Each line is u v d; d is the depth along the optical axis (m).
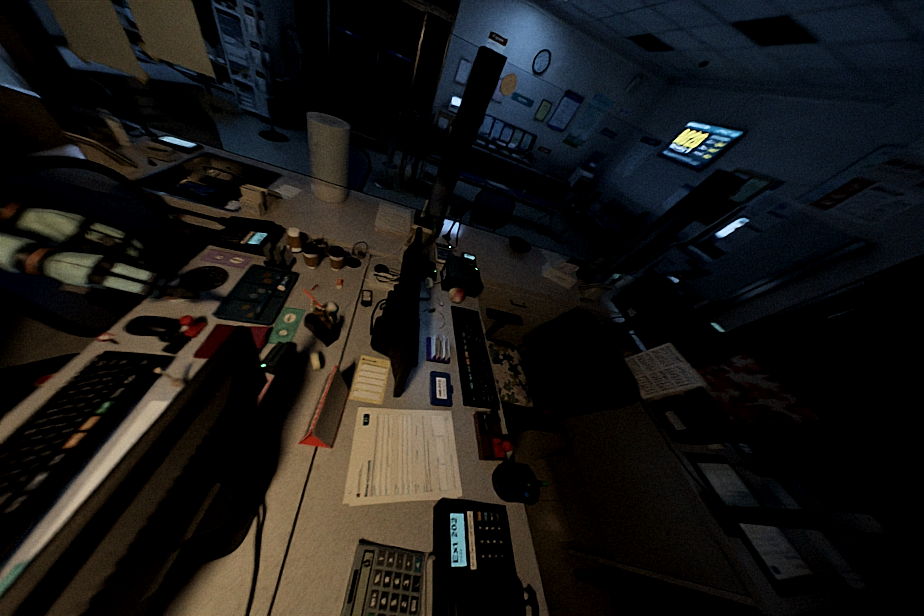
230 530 0.421
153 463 0.248
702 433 0.835
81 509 0.201
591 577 1.052
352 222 1.215
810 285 1.428
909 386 2.094
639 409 0.995
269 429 0.548
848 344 1.542
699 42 2.877
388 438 0.609
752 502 0.830
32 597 0.172
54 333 1.122
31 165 0.570
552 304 1.421
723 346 0.906
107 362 0.524
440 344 0.854
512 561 0.503
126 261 0.617
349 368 0.707
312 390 0.634
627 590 0.923
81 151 0.948
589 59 4.040
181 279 0.730
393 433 0.620
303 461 0.529
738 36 2.475
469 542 0.489
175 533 0.267
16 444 0.409
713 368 1.525
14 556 0.352
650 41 3.370
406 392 0.712
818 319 1.563
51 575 0.180
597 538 1.081
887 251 1.231
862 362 1.497
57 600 0.187
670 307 1.079
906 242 1.190
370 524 0.494
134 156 1.029
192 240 1.296
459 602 0.407
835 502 1.313
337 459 0.550
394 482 0.551
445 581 0.435
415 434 0.635
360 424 0.610
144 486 0.239
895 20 1.635
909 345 1.371
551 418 0.938
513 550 0.538
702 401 1.112
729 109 3.424
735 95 3.392
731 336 1.772
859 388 2.299
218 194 1.143
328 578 0.429
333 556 0.448
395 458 0.584
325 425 0.493
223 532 0.419
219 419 0.297
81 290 0.436
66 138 1.238
